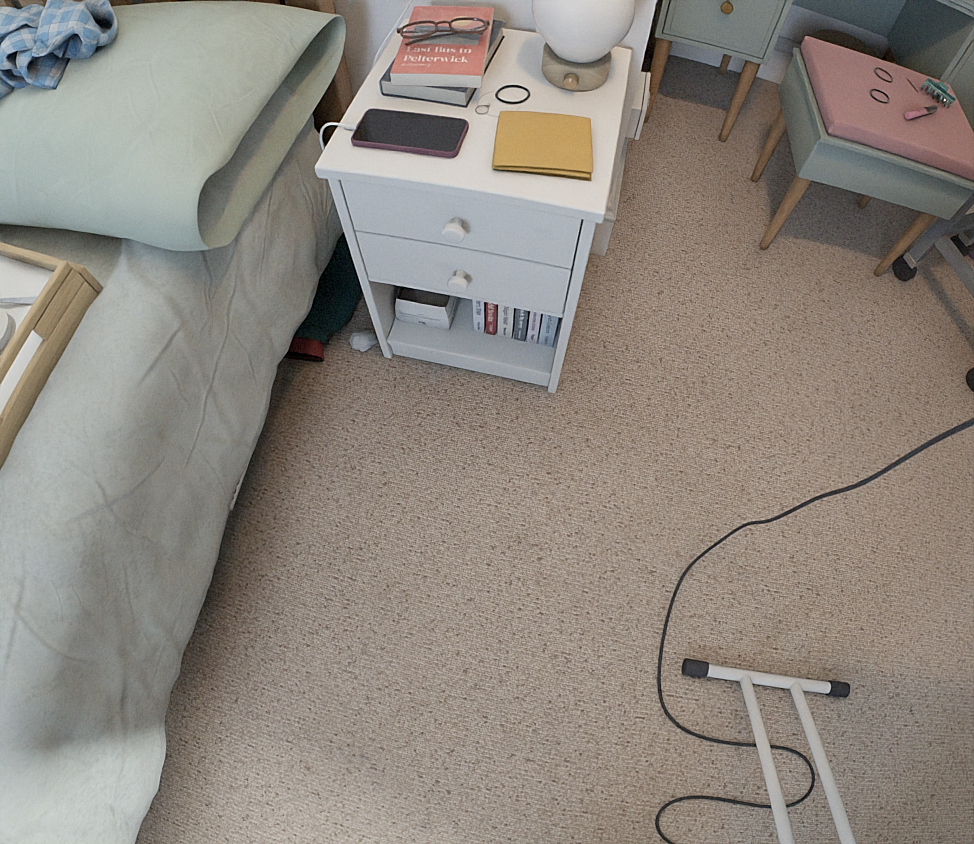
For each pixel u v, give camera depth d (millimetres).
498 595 1092
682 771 968
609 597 1090
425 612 1079
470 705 1018
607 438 1206
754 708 923
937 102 1008
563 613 1080
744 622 1068
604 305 1322
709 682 1028
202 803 933
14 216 666
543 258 837
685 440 1205
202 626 1060
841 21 1393
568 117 751
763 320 1315
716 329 1304
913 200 1081
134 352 657
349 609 1079
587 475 1177
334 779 963
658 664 1039
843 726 985
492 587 1097
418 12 798
